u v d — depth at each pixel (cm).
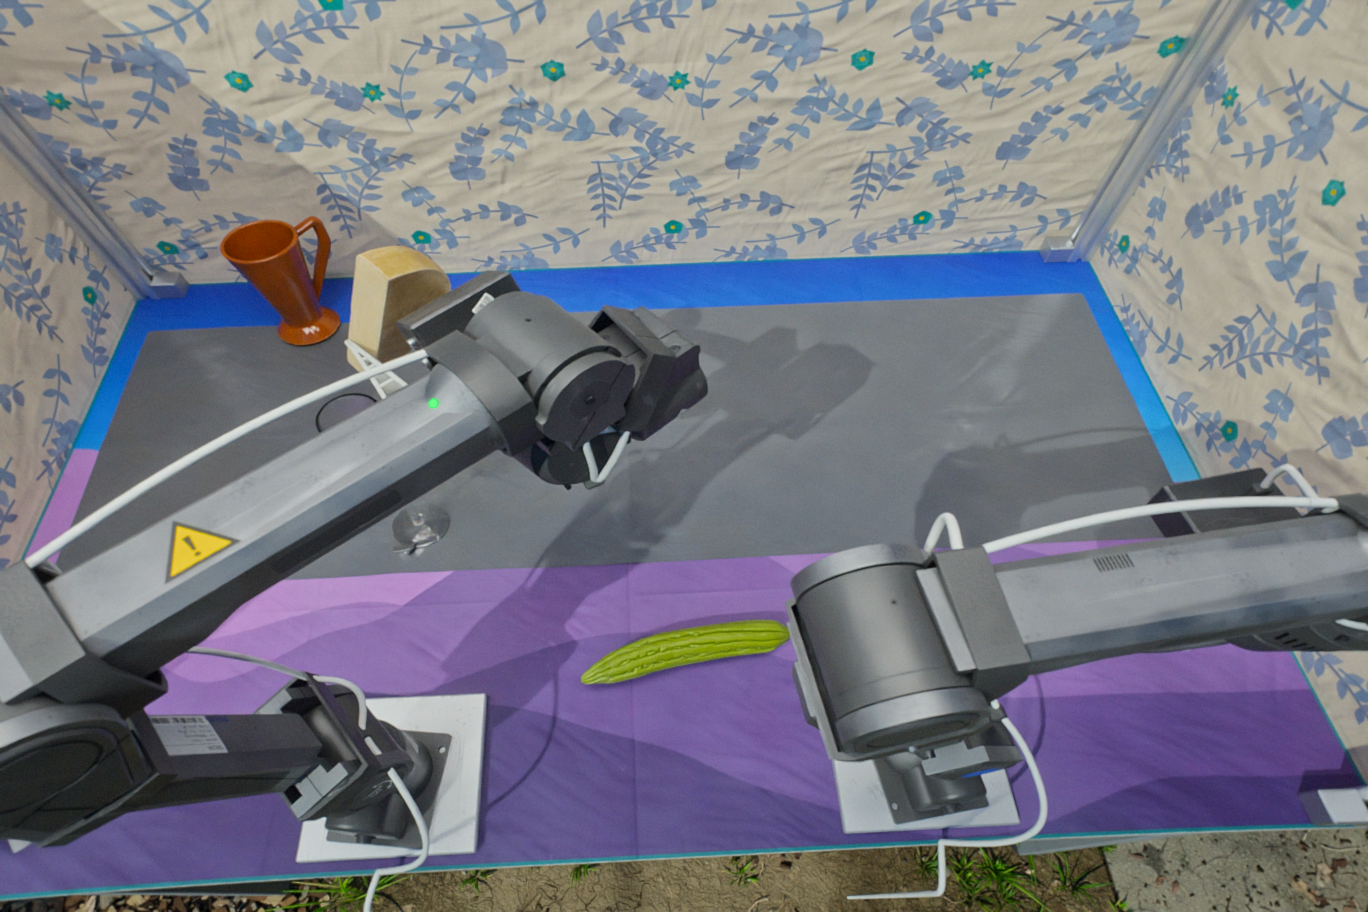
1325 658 71.0
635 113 84.4
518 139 86.6
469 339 38.6
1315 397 70.3
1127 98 85.7
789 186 94.1
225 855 65.8
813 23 76.6
